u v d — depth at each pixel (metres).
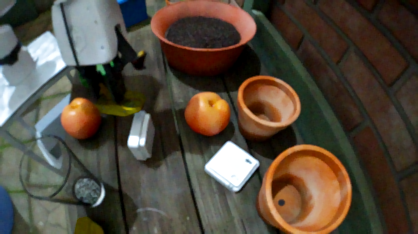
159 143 0.389
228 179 0.340
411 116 0.220
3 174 0.978
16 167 1.034
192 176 0.362
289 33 0.496
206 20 0.516
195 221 0.320
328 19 0.356
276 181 0.355
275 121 0.409
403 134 0.237
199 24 0.494
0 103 0.504
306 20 0.418
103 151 0.368
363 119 0.328
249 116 0.324
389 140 0.268
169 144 0.390
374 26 0.249
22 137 1.162
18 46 0.491
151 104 0.433
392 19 0.207
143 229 0.303
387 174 0.276
